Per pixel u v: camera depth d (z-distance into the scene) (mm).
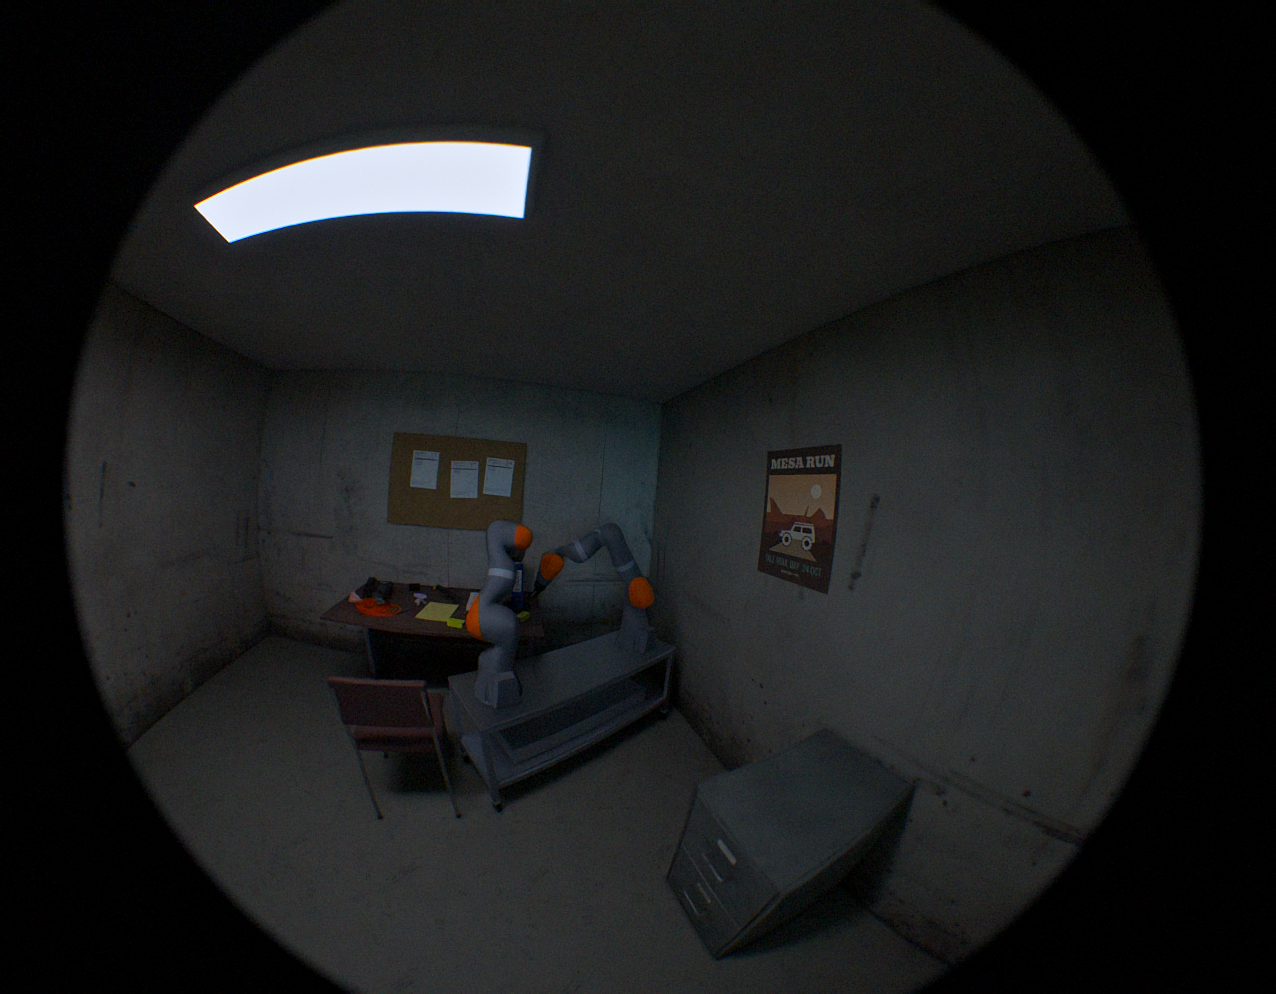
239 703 752
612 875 743
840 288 894
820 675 1059
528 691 1316
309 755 804
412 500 2119
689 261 935
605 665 1663
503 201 608
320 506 1850
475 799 1037
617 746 1644
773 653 1335
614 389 2524
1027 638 375
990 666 459
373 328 1329
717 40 187
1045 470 387
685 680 2045
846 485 1080
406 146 347
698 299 1170
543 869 729
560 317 1399
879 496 937
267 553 1624
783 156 446
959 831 282
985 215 306
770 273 921
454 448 2223
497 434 2362
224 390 1034
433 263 900
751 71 244
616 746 1643
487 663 1197
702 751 1614
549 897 590
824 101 262
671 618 2349
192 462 802
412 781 1005
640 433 2763
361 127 257
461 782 1121
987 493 564
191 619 678
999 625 469
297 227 465
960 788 373
